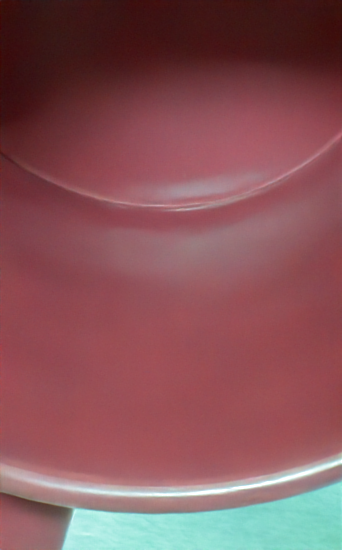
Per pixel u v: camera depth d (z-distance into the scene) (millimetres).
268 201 176
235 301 139
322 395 106
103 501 97
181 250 163
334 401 104
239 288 143
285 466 96
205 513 797
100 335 130
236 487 96
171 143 183
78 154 185
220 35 179
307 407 105
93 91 183
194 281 149
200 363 122
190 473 98
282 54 179
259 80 180
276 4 177
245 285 143
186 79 181
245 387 114
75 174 187
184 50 180
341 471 95
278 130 182
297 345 120
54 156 186
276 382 113
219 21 178
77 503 97
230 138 183
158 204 187
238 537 792
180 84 181
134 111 183
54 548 114
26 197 174
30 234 159
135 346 128
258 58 179
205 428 106
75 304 138
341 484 855
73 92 183
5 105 184
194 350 126
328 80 179
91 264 154
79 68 182
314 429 100
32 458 99
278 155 183
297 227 157
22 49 182
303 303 130
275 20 178
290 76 179
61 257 154
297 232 155
